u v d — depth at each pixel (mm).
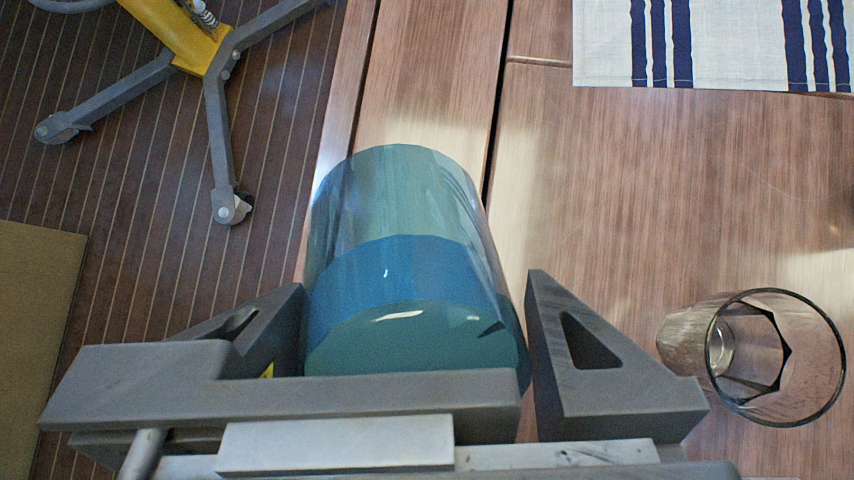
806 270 354
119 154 1358
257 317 110
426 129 394
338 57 410
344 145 397
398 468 71
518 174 382
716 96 380
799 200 362
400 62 405
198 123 1354
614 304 361
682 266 361
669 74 384
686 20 391
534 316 123
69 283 1274
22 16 1459
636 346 107
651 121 381
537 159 383
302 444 73
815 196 362
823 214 359
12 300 1112
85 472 1222
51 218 1343
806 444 335
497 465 74
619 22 395
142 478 74
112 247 1314
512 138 387
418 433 73
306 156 1313
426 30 408
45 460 1235
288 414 74
